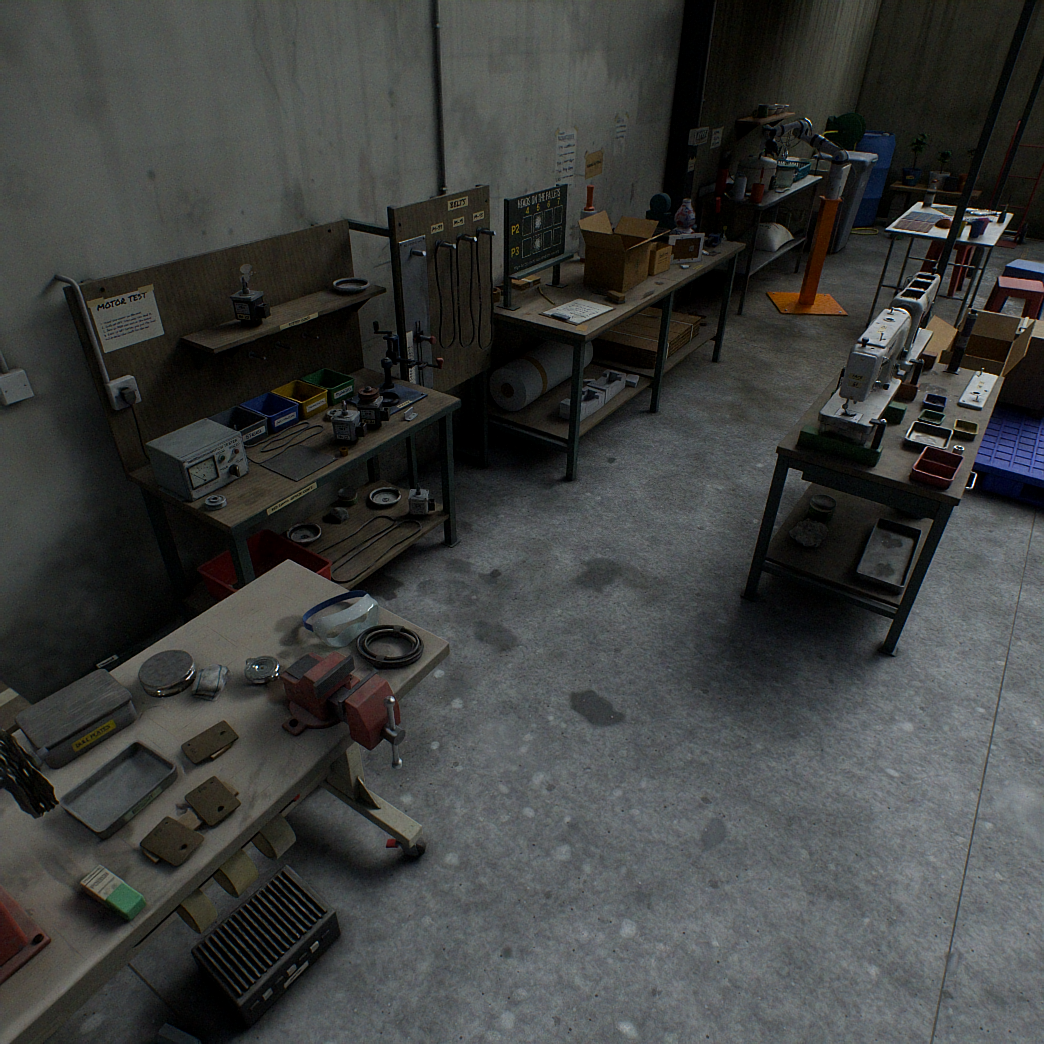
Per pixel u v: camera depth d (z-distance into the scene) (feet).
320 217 9.202
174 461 7.262
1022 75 24.862
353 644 5.568
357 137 9.262
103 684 4.898
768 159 18.460
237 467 7.682
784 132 18.429
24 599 7.710
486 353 11.449
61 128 6.562
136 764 4.642
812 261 19.355
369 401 8.670
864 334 8.098
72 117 6.604
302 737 4.852
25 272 6.706
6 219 6.447
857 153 23.405
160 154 7.344
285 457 8.222
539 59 11.676
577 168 13.607
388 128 9.624
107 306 7.152
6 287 6.621
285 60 8.114
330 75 8.645
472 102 10.752
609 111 13.858
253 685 5.215
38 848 4.185
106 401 7.459
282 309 8.663
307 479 7.873
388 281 10.553
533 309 11.691
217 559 8.867
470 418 13.010
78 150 6.731
